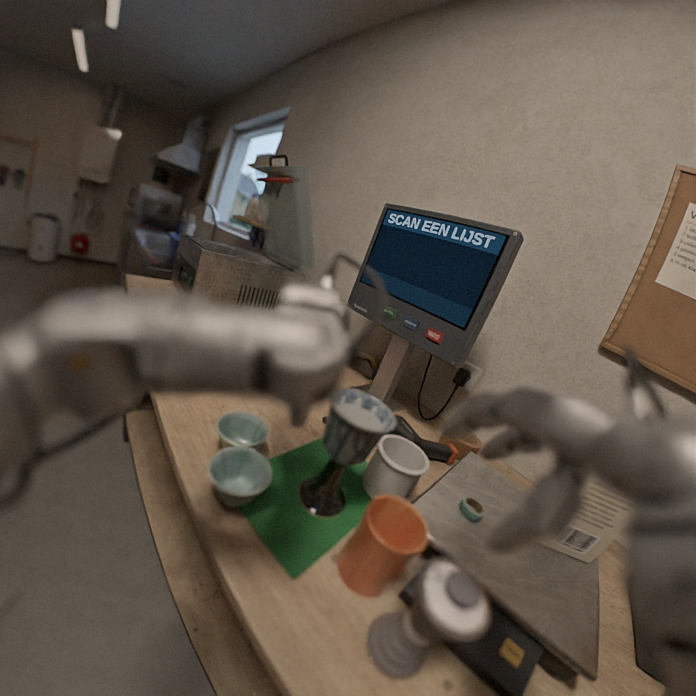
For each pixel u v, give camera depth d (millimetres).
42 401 114
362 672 202
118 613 624
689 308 436
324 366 152
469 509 390
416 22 922
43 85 2054
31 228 2502
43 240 2617
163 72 2076
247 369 145
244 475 370
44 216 2535
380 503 321
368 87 1107
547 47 604
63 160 2624
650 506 93
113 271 3465
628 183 518
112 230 3434
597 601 279
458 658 231
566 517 148
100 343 127
